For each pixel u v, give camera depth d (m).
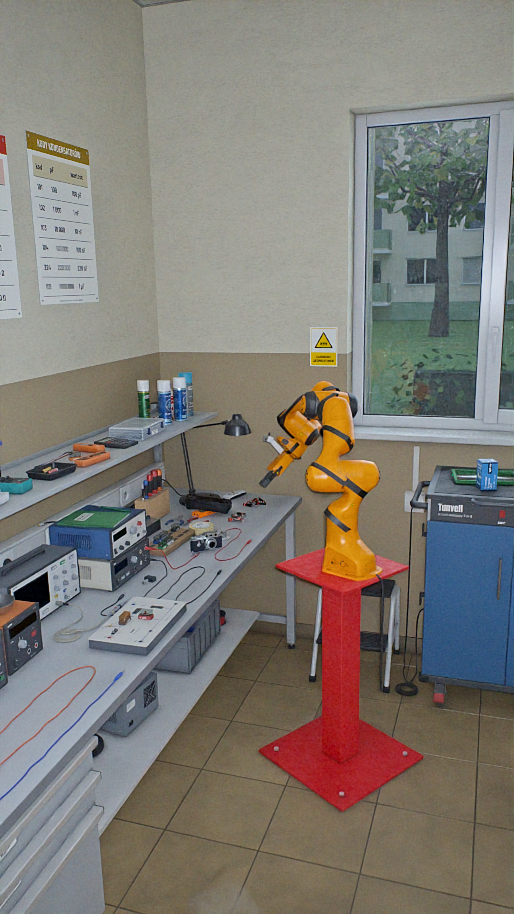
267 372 3.510
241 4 3.161
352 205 3.301
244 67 3.218
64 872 1.714
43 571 2.239
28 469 2.492
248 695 3.258
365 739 2.905
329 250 3.287
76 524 2.466
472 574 2.877
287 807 2.555
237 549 2.838
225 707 3.169
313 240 3.299
